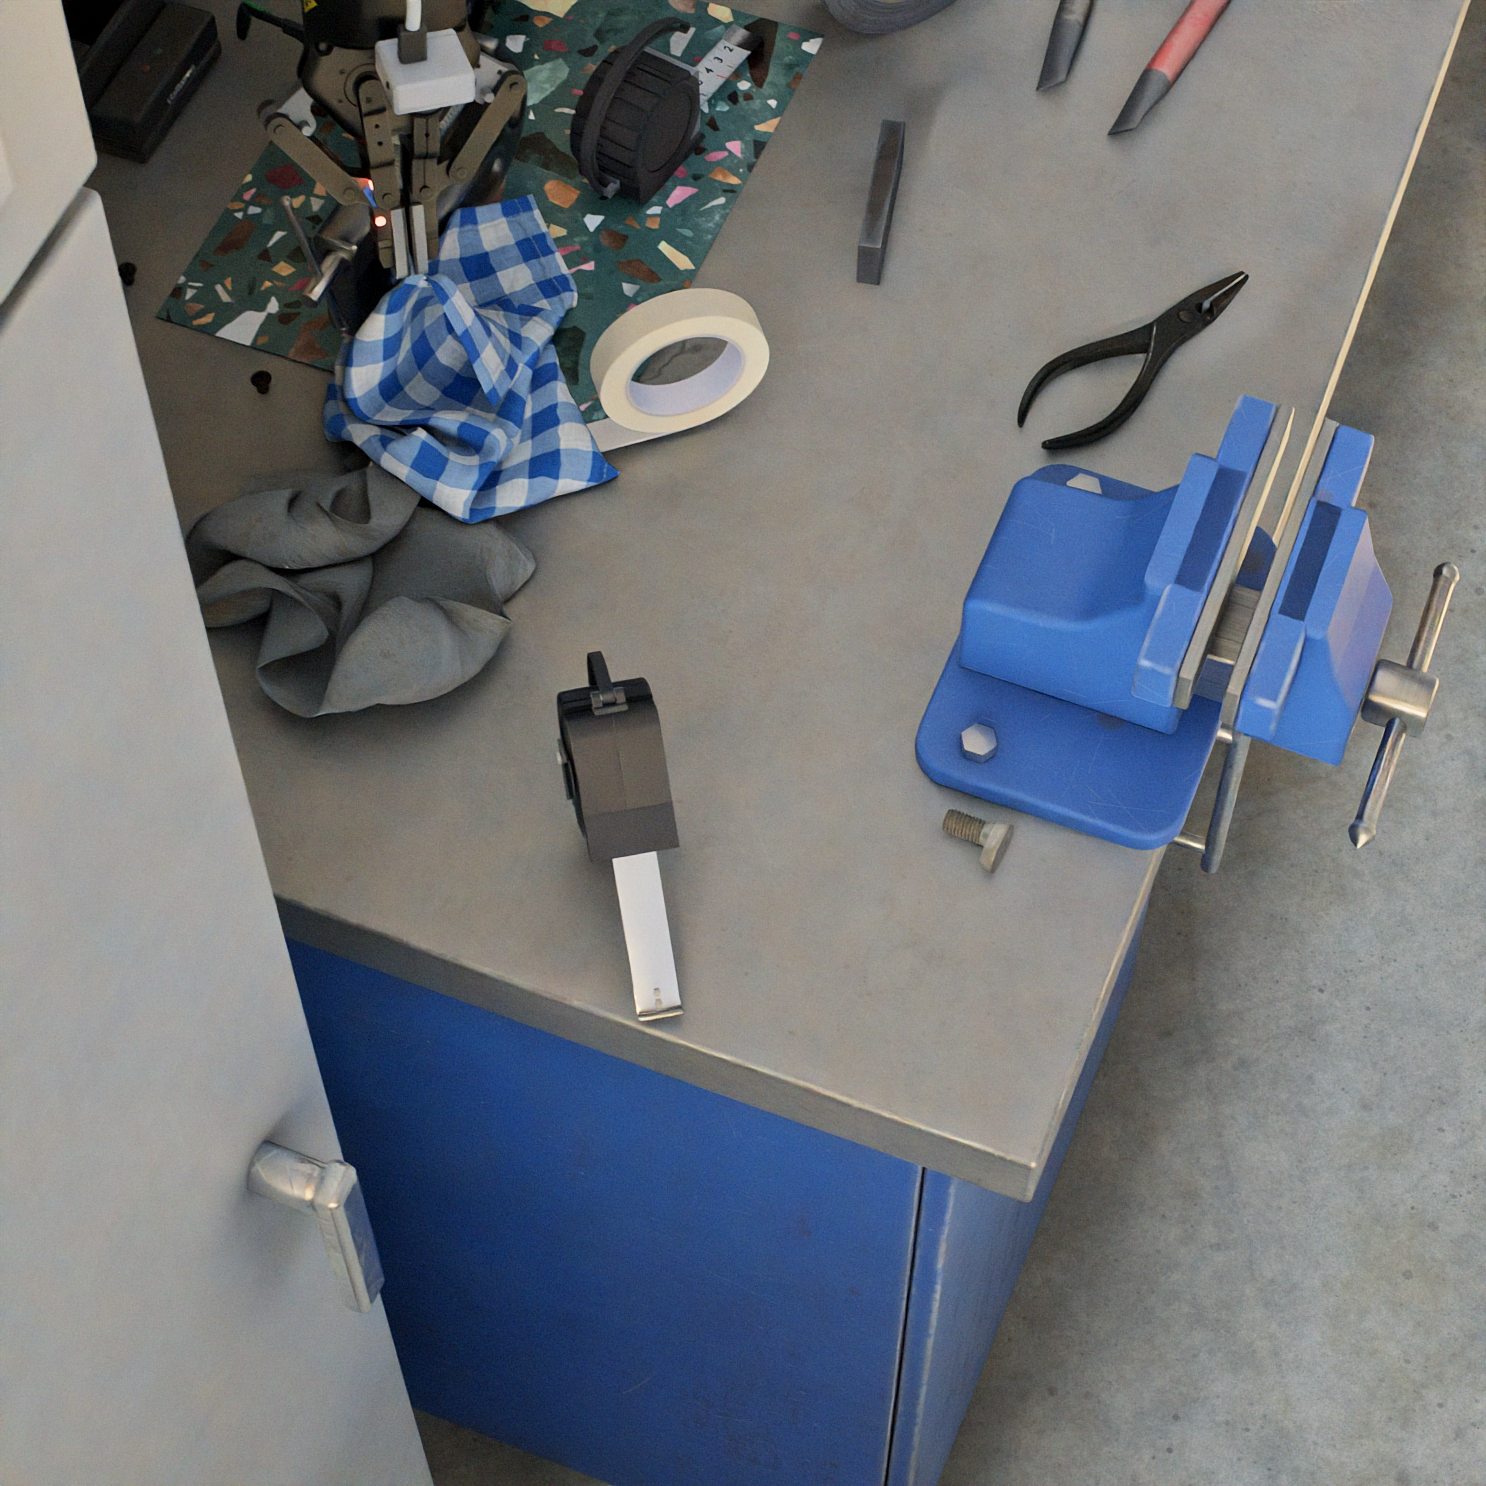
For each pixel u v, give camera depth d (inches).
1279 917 93.95
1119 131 65.27
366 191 56.82
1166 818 56.12
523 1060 59.60
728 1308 66.15
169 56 65.09
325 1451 58.13
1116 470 60.93
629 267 63.59
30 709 35.41
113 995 40.68
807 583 59.50
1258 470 54.77
